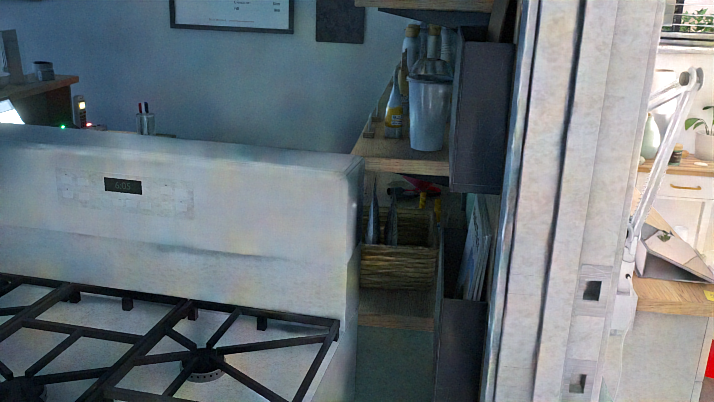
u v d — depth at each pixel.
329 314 1.158
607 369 1.599
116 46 3.410
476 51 0.879
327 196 1.078
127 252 1.207
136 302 1.234
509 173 0.828
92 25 3.392
